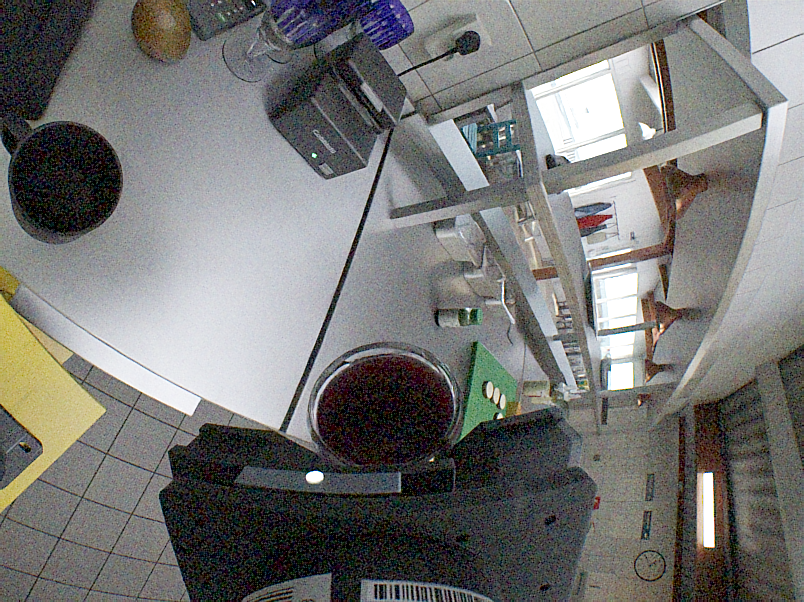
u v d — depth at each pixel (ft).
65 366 2.765
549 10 1.738
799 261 1.436
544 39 1.873
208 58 1.549
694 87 1.444
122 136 1.168
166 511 0.183
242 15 1.686
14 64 0.898
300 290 1.536
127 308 1.006
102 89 1.154
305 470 0.221
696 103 1.481
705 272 1.724
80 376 2.830
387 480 0.195
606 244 17.023
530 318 3.927
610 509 5.049
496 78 2.208
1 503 0.515
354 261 1.853
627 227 15.502
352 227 1.922
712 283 1.554
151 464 2.902
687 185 1.633
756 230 0.958
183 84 1.416
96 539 2.035
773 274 1.733
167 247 1.173
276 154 1.679
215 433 0.298
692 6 1.204
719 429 3.589
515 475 0.189
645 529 3.724
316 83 1.593
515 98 2.093
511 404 2.877
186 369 1.067
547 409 0.242
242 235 1.413
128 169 1.153
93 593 1.595
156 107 1.298
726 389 3.625
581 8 1.628
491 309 3.067
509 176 14.586
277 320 1.399
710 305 1.578
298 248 1.603
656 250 9.027
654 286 17.323
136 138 1.206
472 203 1.835
